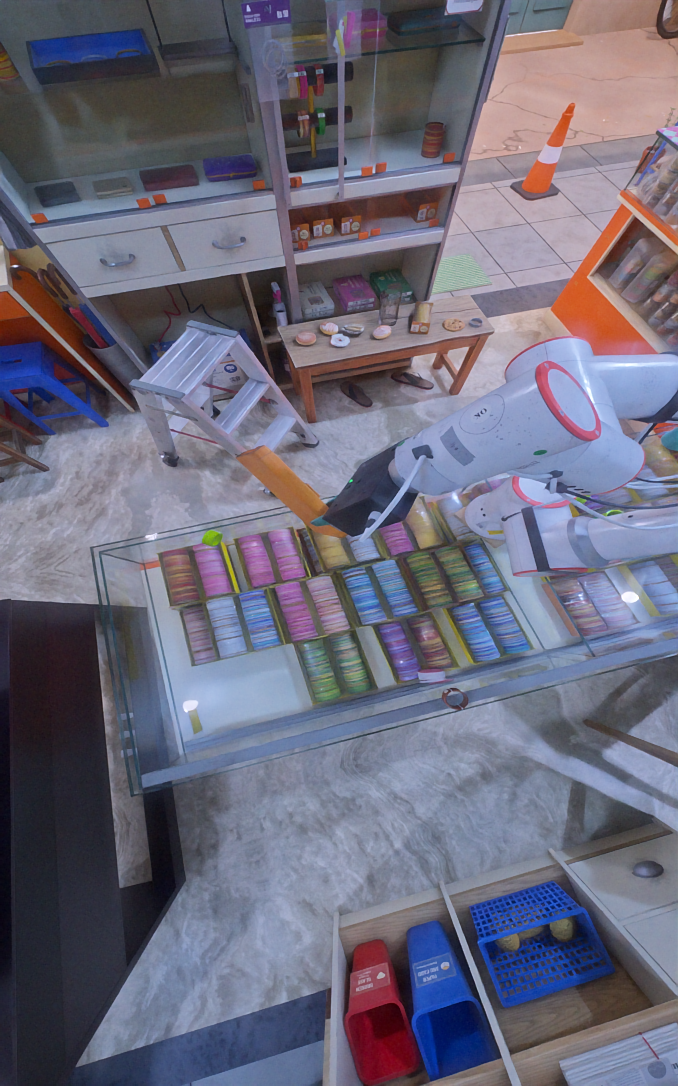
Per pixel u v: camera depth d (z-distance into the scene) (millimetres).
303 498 471
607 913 1087
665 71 3522
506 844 1399
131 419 2114
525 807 1441
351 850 1396
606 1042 814
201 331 1354
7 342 1773
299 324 1703
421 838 1408
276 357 2196
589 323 2085
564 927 1159
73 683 1138
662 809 1435
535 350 353
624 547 537
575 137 3126
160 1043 1216
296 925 1320
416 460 318
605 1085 758
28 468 2002
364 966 1138
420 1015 1022
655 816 1427
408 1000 1155
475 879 1348
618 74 3507
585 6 3607
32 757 929
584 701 1574
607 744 1516
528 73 3526
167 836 1347
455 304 1742
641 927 1022
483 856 1387
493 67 1022
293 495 478
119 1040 1219
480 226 2712
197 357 1309
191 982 1268
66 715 1073
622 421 2087
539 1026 1010
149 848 1336
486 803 1446
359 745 1520
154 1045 1214
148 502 1924
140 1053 1208
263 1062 1199
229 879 1367
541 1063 803
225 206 1199
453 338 1675
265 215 1252
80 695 1150
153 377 1278
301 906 1338
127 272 1330
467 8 917
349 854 1391
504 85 3447
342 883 1361
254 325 1788
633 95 3367
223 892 1354
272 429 1742
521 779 1474
